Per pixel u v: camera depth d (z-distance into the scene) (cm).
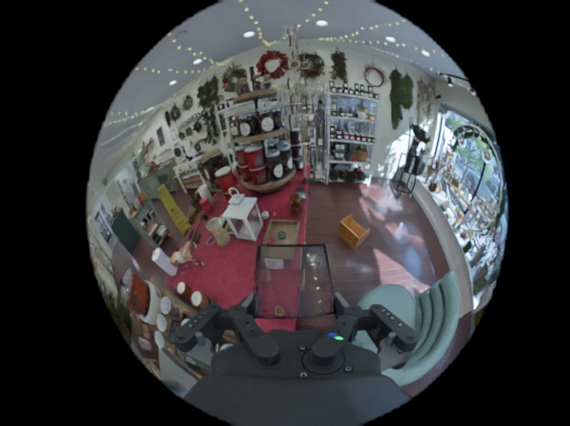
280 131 64.1
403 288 57.7
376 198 189.4
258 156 65.1
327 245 140.6
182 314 22.1
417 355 15.3
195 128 190.5
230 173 61.7
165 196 95.7
